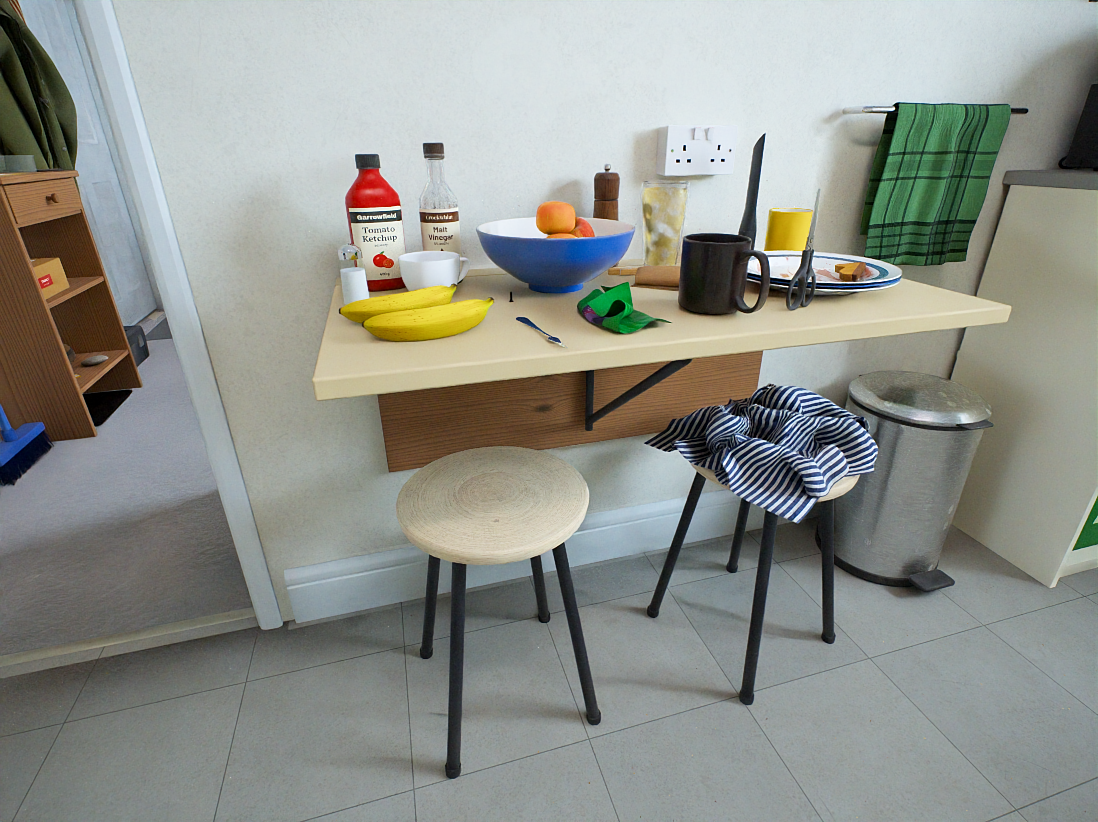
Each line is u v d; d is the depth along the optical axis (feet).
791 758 3.216
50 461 6.283
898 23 3.656
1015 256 4.363
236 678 3.719
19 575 4.622
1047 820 2.916
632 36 3.247
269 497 3.745
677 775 3.134
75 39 10.021
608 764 3.191
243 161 2.964
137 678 3.723
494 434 3.953
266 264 3.188
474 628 4.090
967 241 4.234
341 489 3.867
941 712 3.469
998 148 3.972
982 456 4.811
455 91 3.108
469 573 4.403
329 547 4.020
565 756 3.234
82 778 3.137
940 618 4.150
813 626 4.089
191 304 3.124
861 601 4.308
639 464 4.504
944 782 3.092
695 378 4.241
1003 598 4.328
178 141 2.854
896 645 3.931
